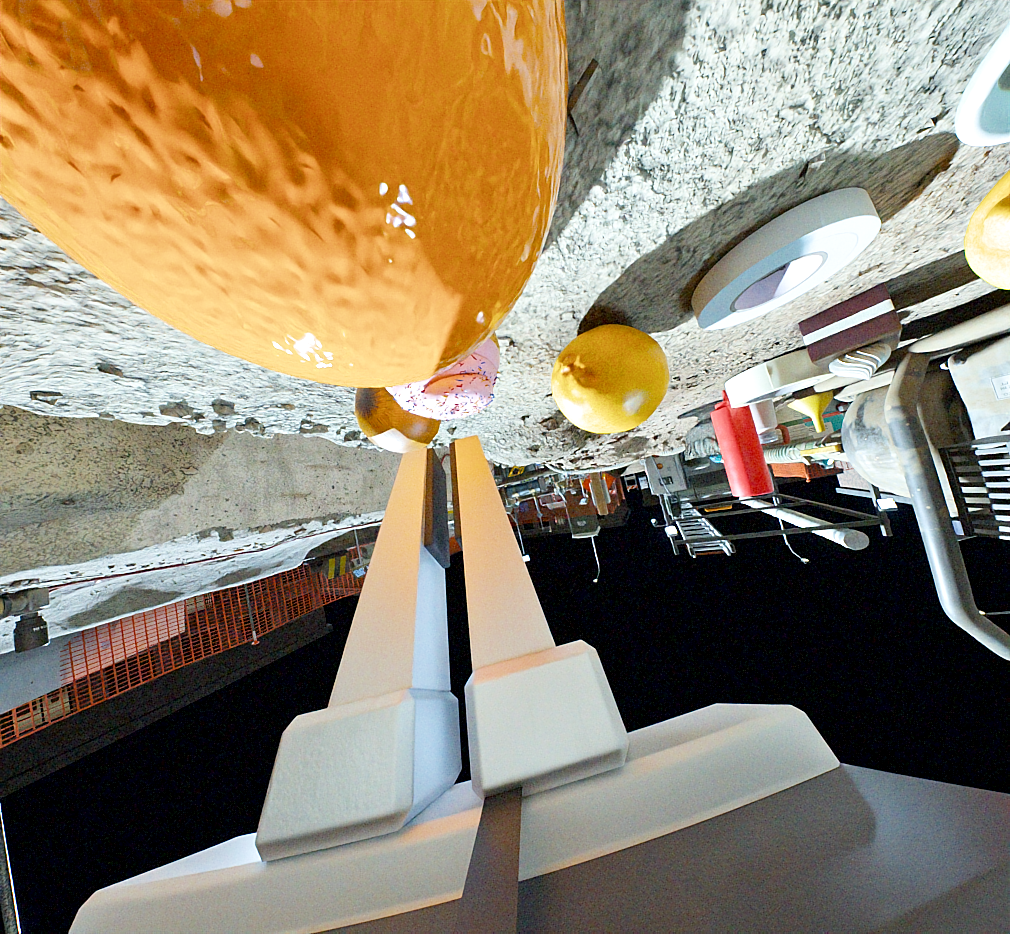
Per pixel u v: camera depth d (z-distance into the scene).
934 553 0.276
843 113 0.073
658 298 0.152
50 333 0.084
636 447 0.884
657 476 3.172
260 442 0.745
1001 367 0.253
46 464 0.391
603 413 0.156
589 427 0.174
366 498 1.062
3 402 0.106
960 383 0.287
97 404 0.125
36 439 0.387
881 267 0.163
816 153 0.085
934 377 0.314
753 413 0.461
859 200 0.099
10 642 1.491
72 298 0.077
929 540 0.279
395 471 1.210
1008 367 0.249
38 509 0.398
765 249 0.113
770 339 0.253
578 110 0.063
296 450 0.834
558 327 0.160
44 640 0.649
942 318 0.296
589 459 0.817
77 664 2.933
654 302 0.155
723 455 0.438
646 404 0.156
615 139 0.072
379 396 0.136
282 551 2.612
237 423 0.179
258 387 0.148
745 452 0.406
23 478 0.369
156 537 0.552
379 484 1.119
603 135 0.070
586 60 0.056
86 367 0.103
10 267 0.064
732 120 0.072
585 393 0.151
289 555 2.765
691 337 0.213
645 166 0.081
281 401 0.168
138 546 0.531
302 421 0.201
